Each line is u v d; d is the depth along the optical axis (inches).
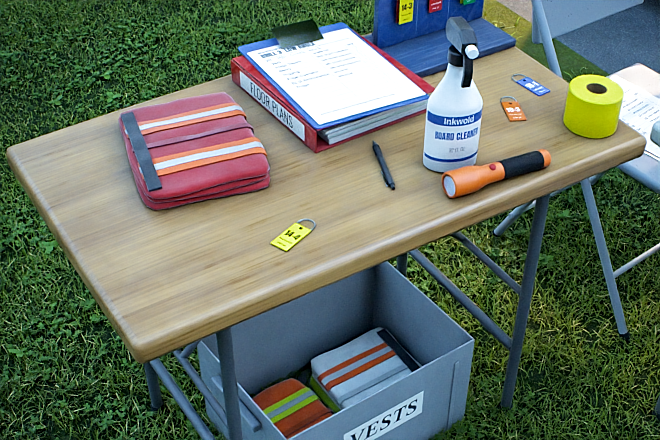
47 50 131.25
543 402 91.82
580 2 90.77
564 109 73.47
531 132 71.02
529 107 73.34
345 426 77.64
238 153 64.73
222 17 139.28
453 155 65.82
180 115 67.87
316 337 91.10
